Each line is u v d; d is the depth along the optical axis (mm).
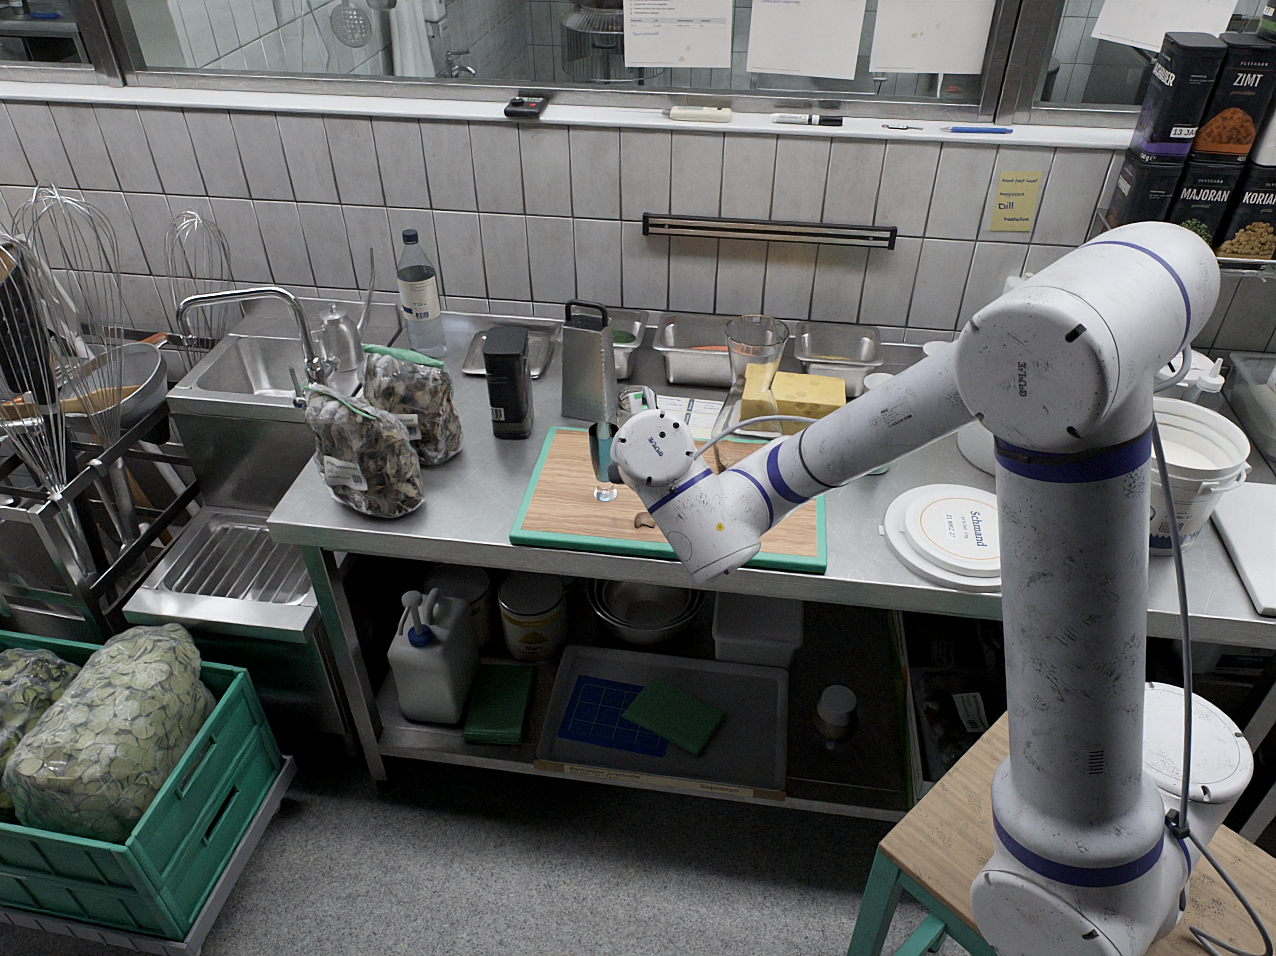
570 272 2035
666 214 1916
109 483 2524
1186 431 1564
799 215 1879
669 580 1549
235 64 2267
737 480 1204
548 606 2117
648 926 1907
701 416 1856
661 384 1955
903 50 1758
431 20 3290
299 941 1884
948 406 947
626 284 2033
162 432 2084
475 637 2196
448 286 2103
